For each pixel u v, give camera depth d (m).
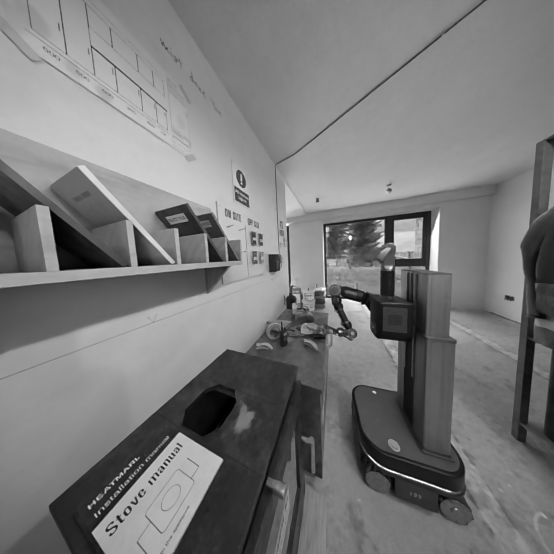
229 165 0.940
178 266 0.428
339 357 1.662
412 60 0.822
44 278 0.230
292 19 0.661
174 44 0.621
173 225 0.543
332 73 0.864
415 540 0.588
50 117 0.344
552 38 0.760
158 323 0.548
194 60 0.711
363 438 0.749
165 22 0.588
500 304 2.444
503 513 0.639
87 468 0.387
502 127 1.308
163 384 0.560
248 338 1.115
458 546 0.572
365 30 0.704
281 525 0.361
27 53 0.317
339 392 1.238
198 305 0.710
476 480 0.733
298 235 3.906
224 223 0.869
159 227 0.544
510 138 1.444
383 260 0.687
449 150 1.577
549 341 0.652
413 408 0.746
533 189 0.787
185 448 0.335
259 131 1.234
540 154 0.759
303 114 1.104
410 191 2.598
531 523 0.613
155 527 0.236
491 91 1.003
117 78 0.449
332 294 1.011
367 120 1.178
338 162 1.694
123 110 0.462
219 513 0.250
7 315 0.295
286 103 1.020
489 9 0.659
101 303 0.414
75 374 0.371
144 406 0.504
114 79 0.443
